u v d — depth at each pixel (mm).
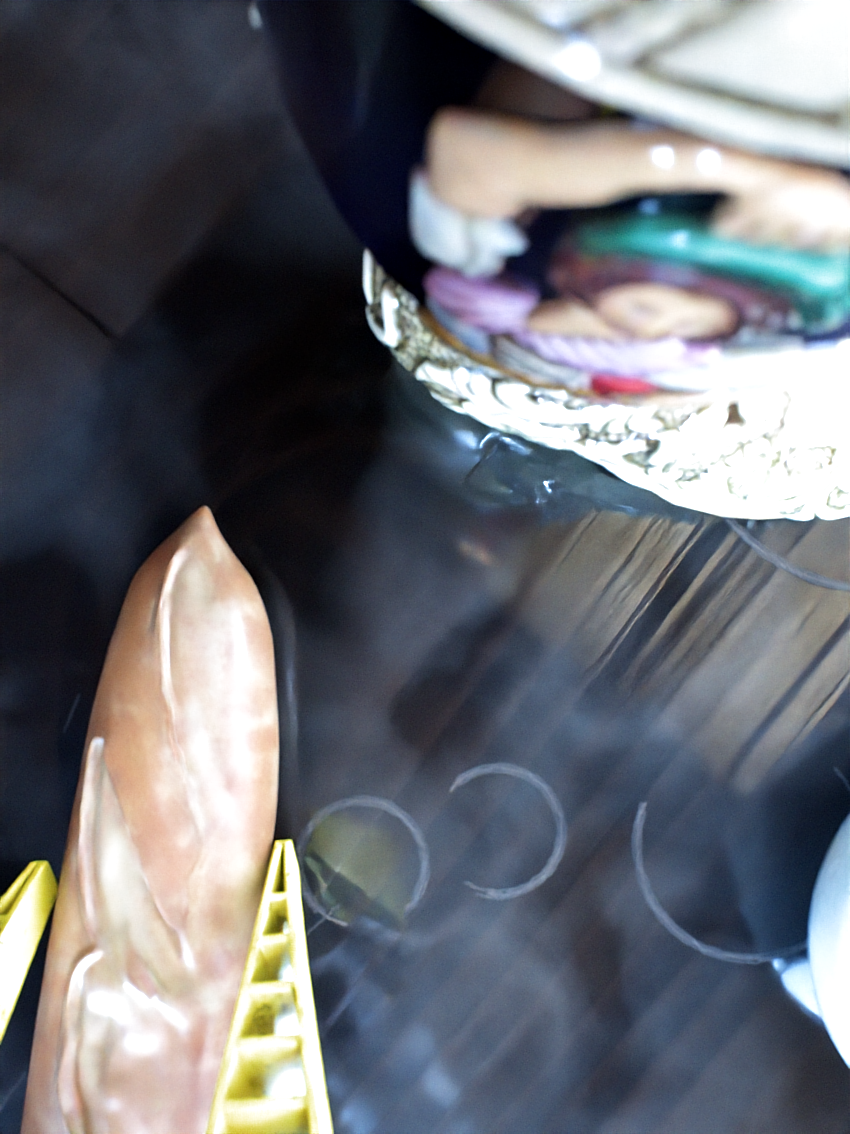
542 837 235
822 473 205
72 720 237
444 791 235
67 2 241
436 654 236
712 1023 233
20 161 240
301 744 236
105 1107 201
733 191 51
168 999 201
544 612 236
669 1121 233
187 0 240
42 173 240
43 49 240
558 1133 233
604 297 70
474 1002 234
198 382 238
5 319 239
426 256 84
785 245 55
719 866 234
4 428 239
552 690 235
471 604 236
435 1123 234
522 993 234
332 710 236
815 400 197
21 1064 235
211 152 239
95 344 239
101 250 239
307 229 238
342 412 237
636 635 235
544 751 235
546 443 183
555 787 235
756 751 234
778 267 57
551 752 235
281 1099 151
